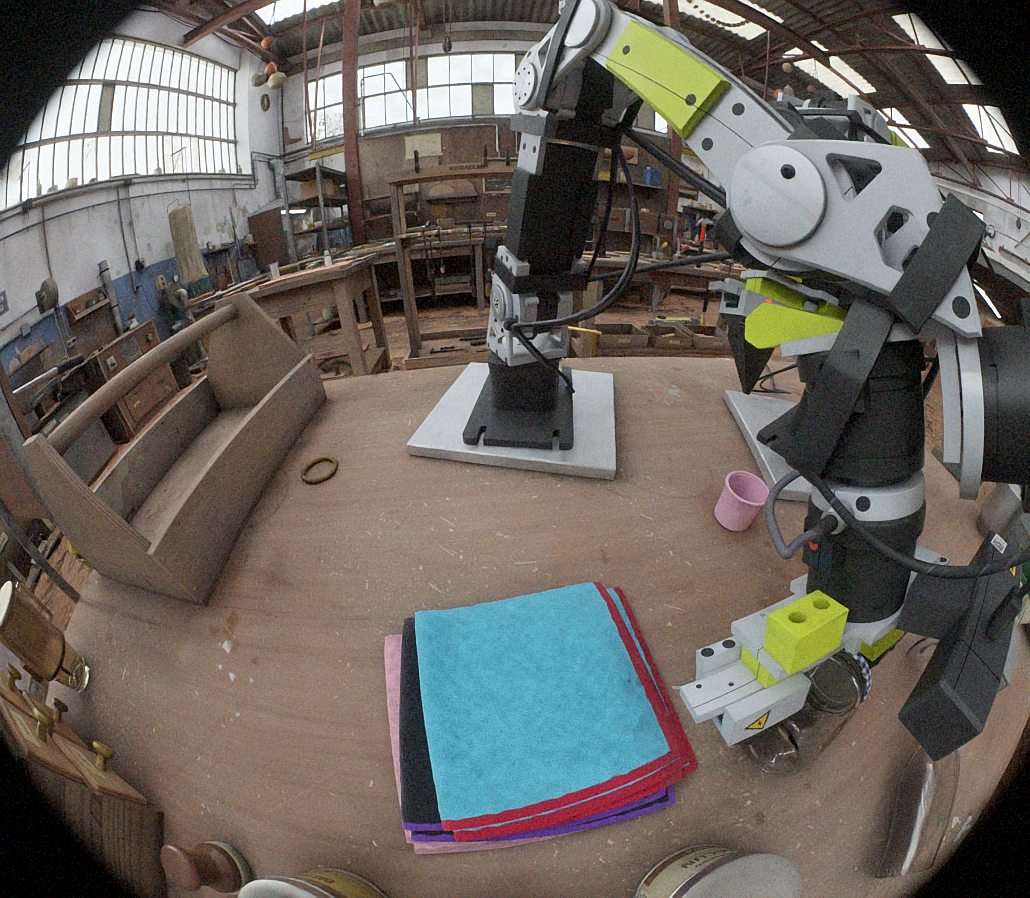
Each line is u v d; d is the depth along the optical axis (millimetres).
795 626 93
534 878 97
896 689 137
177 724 130
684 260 208
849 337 81
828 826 75
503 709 175
